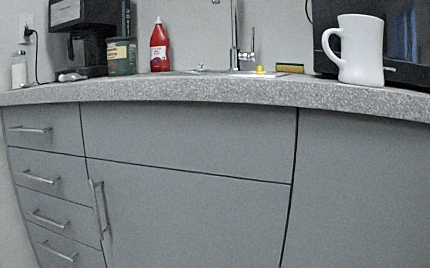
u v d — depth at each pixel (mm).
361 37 368
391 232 434
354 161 434
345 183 451
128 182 649
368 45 367
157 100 553
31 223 923
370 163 422
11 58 818
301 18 858
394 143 393
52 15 870
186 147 559
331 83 390
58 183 767
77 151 691
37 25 887
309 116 446
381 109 356
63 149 712
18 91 673
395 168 403
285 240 555
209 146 538
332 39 513
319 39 525
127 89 526
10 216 895
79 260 853
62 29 895
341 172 449
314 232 502
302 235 515
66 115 670
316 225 497
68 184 747
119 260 759
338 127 430
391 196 418
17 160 837
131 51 879
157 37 1013
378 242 451
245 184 532
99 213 727
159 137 577
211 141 534
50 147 735
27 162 811
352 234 470
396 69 470
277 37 917
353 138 424
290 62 928
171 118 553
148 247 691
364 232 459
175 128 556
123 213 688
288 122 464
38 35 905
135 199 656
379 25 352
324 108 395
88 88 564
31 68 911
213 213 581
